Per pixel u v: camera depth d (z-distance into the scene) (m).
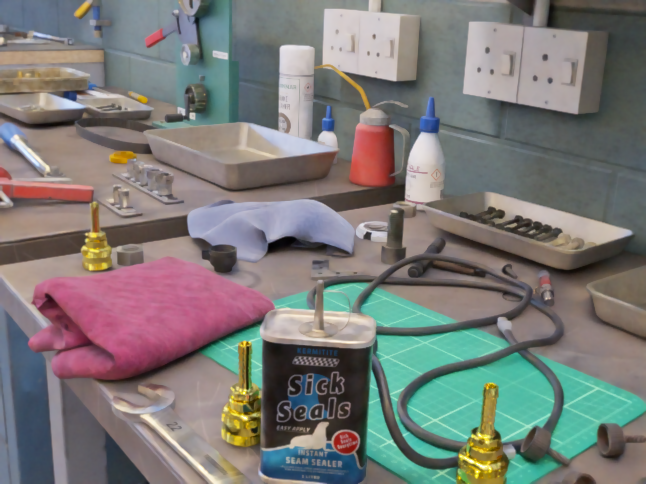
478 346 0.758
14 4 3.121
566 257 0.931
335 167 1.469
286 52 1.499
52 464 1.176
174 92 2.100
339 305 0.841
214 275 0.815
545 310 0.840
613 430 0.584
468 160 1.281
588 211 1.110
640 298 0.884
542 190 1.170
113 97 2.012
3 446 1.206
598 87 1.060
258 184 1.298
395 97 1.400
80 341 0.690
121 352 0.652
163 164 1.440
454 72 1.277
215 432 0.602
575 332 0.803
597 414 0.645
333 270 0.948
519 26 1.104
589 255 0.950
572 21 1.086
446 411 0.640
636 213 1.050
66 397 0.916
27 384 1.120
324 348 0.510
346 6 1.477
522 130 1.184
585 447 0.598
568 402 0.662
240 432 0.579
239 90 1.830
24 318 0.836
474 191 1.280
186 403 0.641
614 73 1.046
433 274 0.948
